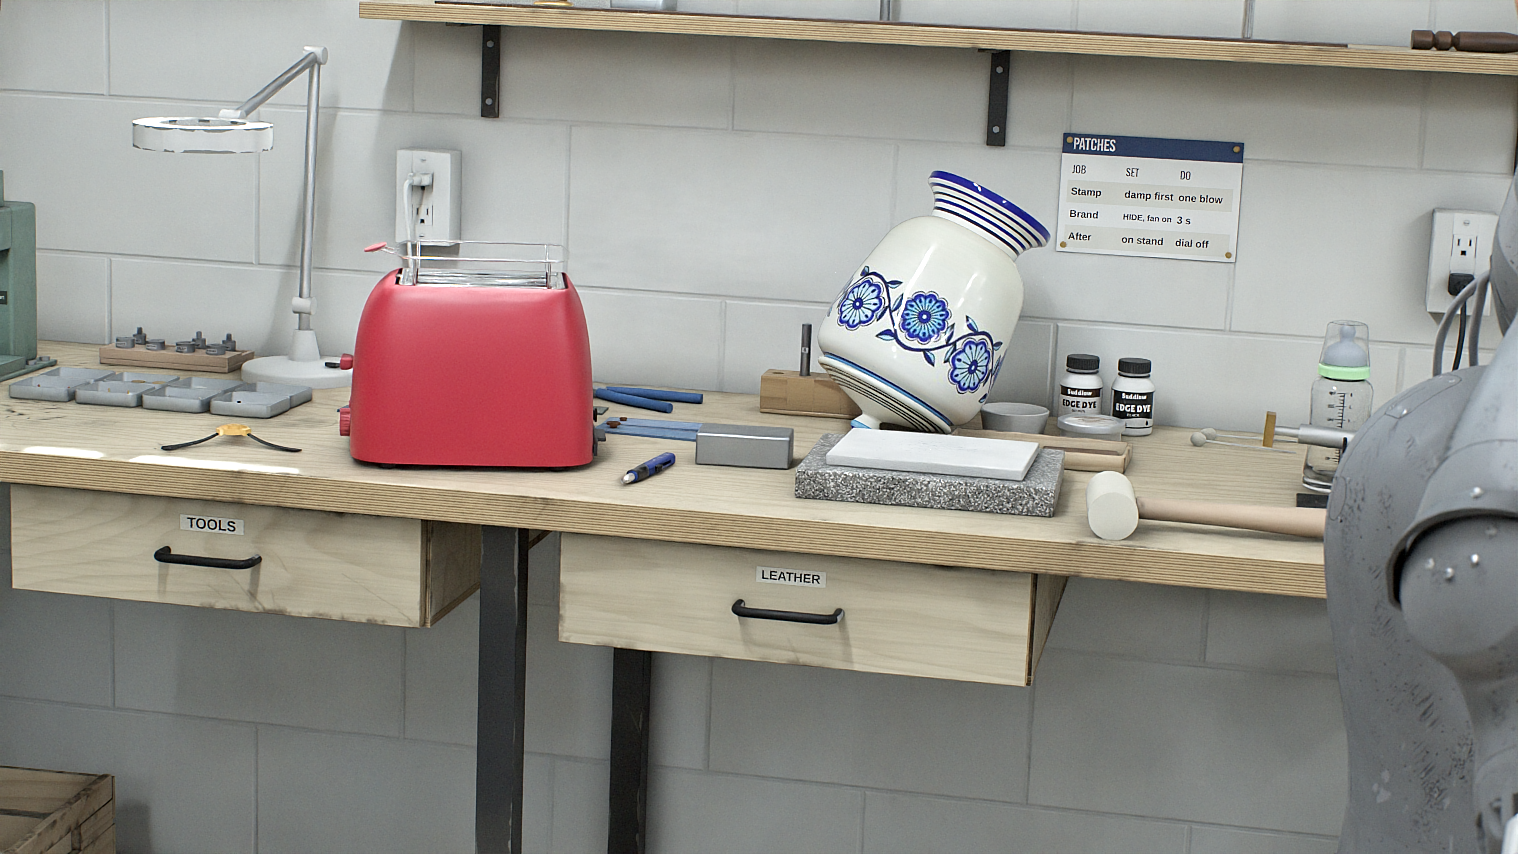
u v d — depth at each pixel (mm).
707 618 2540
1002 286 2807
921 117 3033
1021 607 2473
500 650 2607
